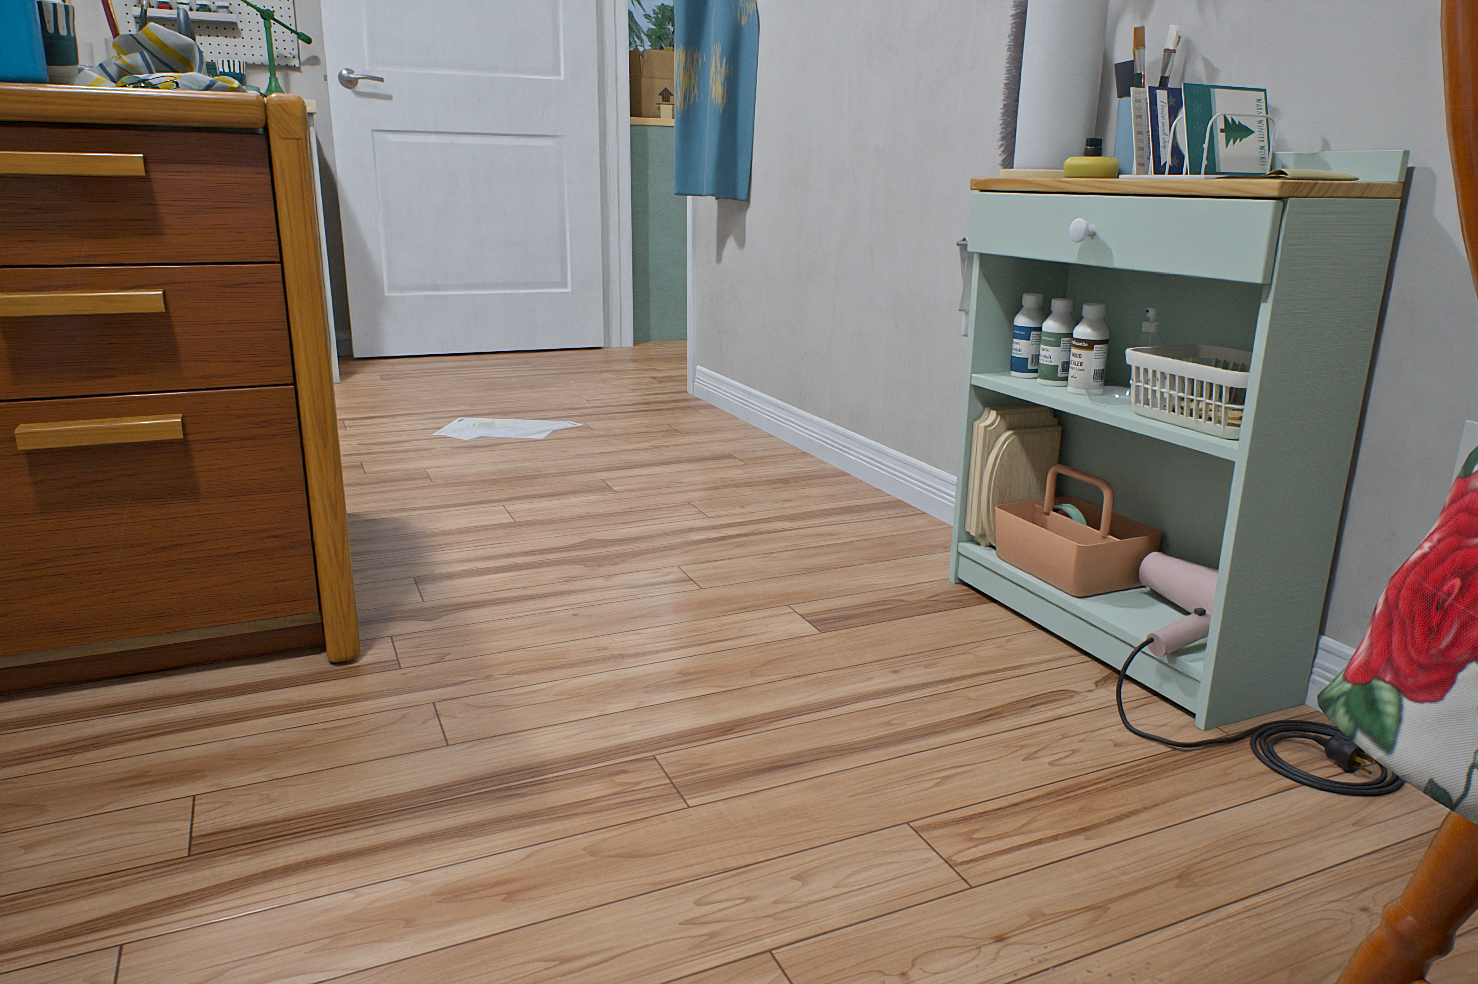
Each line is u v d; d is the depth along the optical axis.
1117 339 1.607
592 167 3.924
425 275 3.806
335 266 3.817
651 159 4.160
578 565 1.828
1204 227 1.202
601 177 3.989
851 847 1.065
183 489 1.320
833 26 2.309
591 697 1.364
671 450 2.613
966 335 1.712
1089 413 1.432
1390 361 1.238
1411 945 0.642
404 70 3.598
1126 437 1.611
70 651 1.336
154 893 0.981
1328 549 1.310
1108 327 1.621
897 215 2.158
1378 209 1.180
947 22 1.938
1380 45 1.209
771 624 1.598
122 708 1.317
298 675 1.411
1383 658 0.397
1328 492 1.279
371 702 1.342
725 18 2.668
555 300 4.009
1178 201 1.232
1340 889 1.014
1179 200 1.231
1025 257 1.490
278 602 1.406
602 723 1.300
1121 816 1.125
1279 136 1.340
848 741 1.267
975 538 1.753
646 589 1.726
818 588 1.742
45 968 0.886
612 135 3.952
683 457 2.549
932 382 2.107
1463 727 0.360
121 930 0.932
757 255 2.787
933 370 2.099
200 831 1.074
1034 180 1.454
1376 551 1.280
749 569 1.822
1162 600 1.518
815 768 1.208
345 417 2.909
